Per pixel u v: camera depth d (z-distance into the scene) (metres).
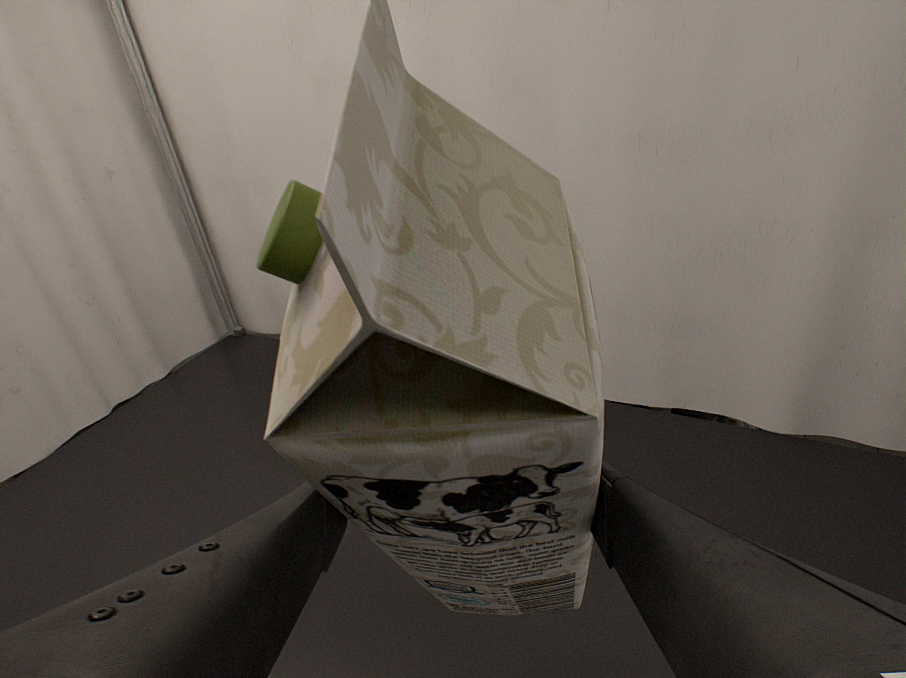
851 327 0.675
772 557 0.088
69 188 0.909
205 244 1.139
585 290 0.117
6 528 0.790
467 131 0.117
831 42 0.540
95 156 0.944
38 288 0.888
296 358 0.099
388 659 0.564
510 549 0.154
